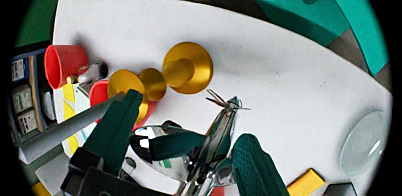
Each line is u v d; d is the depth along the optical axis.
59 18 0.372
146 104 0.146
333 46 0.834
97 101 0.277
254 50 0.255
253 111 0.283
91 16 0.329
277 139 0.283
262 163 0.105
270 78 0.259
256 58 0.258
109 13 0.311
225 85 0.285
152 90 0.181
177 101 0.319
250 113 0.285
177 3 0.268
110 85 0.152
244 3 0.945
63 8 0.356
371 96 0.200
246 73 0.269
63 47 0.291
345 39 0.786
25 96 1.070
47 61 0.304
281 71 0.251
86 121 0.102
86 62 0.360
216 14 0.256
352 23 0.237
